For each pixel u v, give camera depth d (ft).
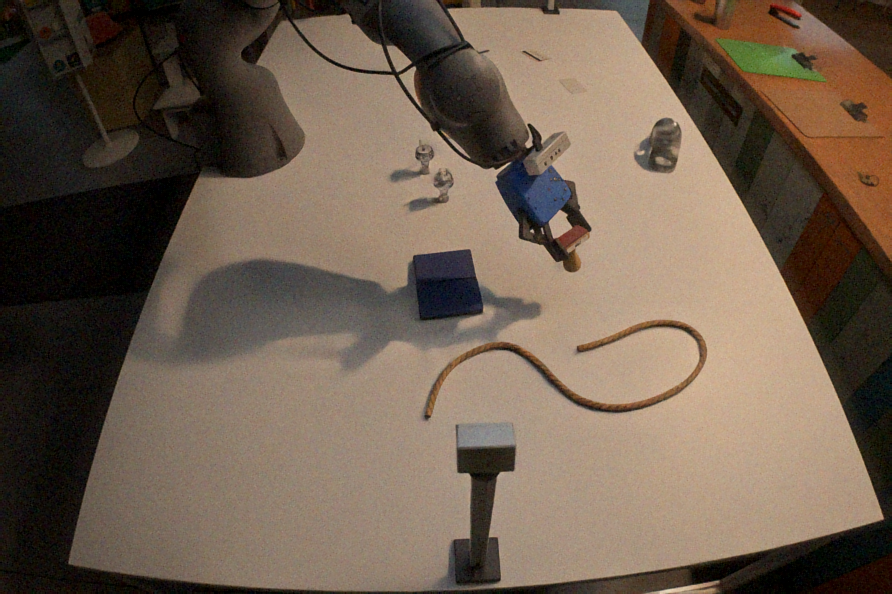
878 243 3.051
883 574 2.998
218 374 2.858
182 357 2.927
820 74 4.610
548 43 5.455
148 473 2.461
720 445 2.567
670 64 6.030
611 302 3.176
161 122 9.594
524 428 2.665
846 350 3.567
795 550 2.868
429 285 3.202
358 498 2.430
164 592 2.781
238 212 3.726
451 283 3.211
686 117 4.537
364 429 2.663
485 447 1.197
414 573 2.206
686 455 2.542
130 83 9.103
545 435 2.639
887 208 3.280
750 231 3.584
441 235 3.541
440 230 3.571
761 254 3.438
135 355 2.929
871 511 2.257
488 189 3.840
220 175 4.021
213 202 3.809
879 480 3.156
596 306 3.158
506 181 2.681
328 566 2.216
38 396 5.641
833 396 2.714
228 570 2.176
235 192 3.875
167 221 7.640
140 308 6.565
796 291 4.186
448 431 2.658
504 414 2.717
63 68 7.326
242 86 3.521
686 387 2.794
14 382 5.753
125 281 6.859
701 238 3.531
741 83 4.474
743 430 2.614
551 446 2.600
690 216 3.673
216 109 3.663
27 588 4.135
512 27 5.730
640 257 3.412
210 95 3.549
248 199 3.816
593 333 3.034
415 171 3.981
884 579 2.979
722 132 5.126
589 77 4.960
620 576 2.189
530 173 2.532
